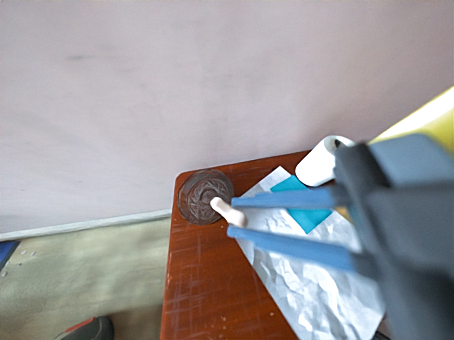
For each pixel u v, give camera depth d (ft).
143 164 0.966
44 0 0.282
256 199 0.426
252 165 0.987
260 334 0.482
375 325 0.478
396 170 0.215
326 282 0.558
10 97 0.438
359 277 0.202
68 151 0.720
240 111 0.668
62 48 0.357
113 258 2.487
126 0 0.305
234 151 1.006
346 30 0.428
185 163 1.052
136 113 0.582
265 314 0.514
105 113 0.556
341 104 0.734
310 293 0.545
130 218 2.541
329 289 0.544
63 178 0.961
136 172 1.056
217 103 0.604
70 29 0.329
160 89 0.506
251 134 0.851
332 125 0.902
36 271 2.366
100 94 0.484
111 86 0.467
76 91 0.461
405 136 0.227
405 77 0.633
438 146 0.196
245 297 0.547
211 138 0.824
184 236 0.699
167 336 0.483
